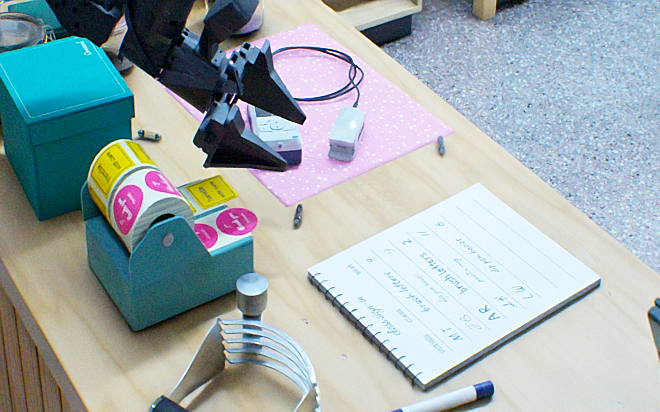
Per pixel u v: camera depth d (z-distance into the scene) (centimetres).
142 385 109.2
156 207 109.9
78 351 112.5
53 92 127.1
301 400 100.8
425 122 146.1
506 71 356.7
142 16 117.8
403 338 113.8
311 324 116.4
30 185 128.7
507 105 341.2
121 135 129.0
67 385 110.8
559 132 330.5
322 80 153.3
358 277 120.8
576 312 118.8
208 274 116.2
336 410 107.3
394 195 133.9
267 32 163.5
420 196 133.8
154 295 113.4
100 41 119.5
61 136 124.8
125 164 114.2
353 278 120.7
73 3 118.2
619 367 112.7
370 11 362.2
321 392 109.1
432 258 123.6
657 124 335.1
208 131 117.3
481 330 115.0
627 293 121.3
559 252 124.9
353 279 120.6
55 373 113.9
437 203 132.9
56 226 127.8
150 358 112.0
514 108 340.0
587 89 349.5
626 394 109.9
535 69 358.1
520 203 133.3
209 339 107.5
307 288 120.7
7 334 136.5
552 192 135.1
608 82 353.0
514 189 135.4
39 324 115.5
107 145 116.9
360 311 116.7
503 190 135.2
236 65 126.8
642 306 119.8
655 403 109.0
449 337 114.1
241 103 148.4
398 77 154.7
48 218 128.7
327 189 134.4
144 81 152.2
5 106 132.3
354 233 128.1
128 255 115.2
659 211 302.2
